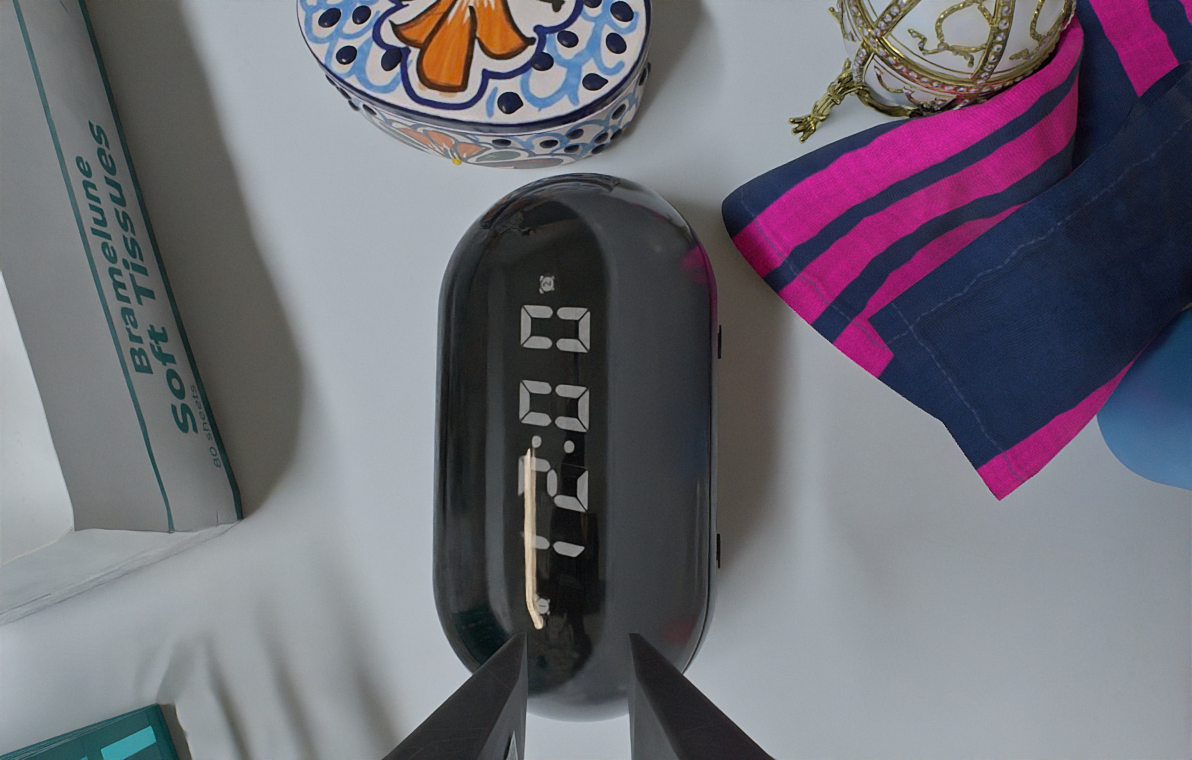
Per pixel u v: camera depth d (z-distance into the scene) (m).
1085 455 0.238
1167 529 0.235
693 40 0.252
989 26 0.167
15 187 0.193
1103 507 0.236
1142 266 0.198
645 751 0.100
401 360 0.248
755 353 0.244
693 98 0.251
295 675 0.243
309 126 0.255
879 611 0.237
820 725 0.235
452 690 0.241
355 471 0.247
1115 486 0.237
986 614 0.236
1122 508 0.236
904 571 0.238
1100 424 0.232
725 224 0.237
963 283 0.224
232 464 0.248
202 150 0.256
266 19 0.259
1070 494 0.237
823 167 0.215
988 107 0.185
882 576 0.238
